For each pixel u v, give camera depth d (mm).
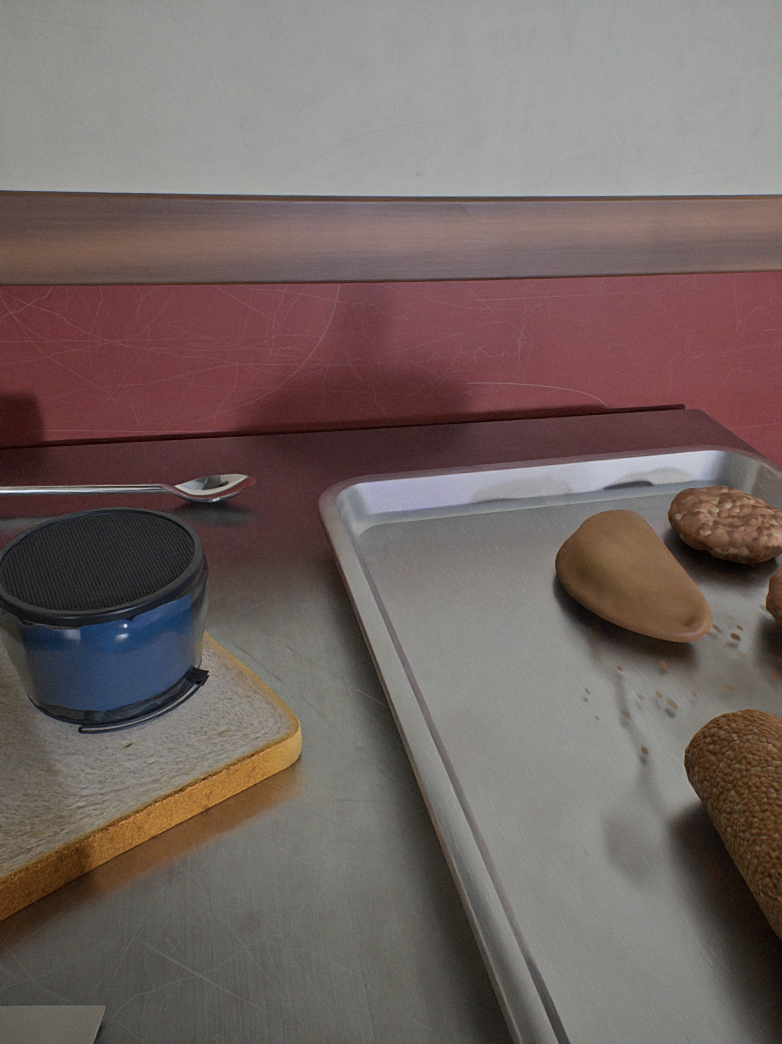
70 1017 206
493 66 449
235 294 473
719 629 354
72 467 456
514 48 448
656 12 457
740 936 234
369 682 317
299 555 390
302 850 252
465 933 232
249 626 343
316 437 504
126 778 256
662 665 328
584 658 333
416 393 529
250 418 511
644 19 457
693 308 548
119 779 256
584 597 352
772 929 237
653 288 534
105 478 447
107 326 466
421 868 249
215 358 488
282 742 271
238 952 225
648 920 237
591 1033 210
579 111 471
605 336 542
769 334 572
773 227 525
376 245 471
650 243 510
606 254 507
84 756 263
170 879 242
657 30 461
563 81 461
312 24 420
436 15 431
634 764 286
